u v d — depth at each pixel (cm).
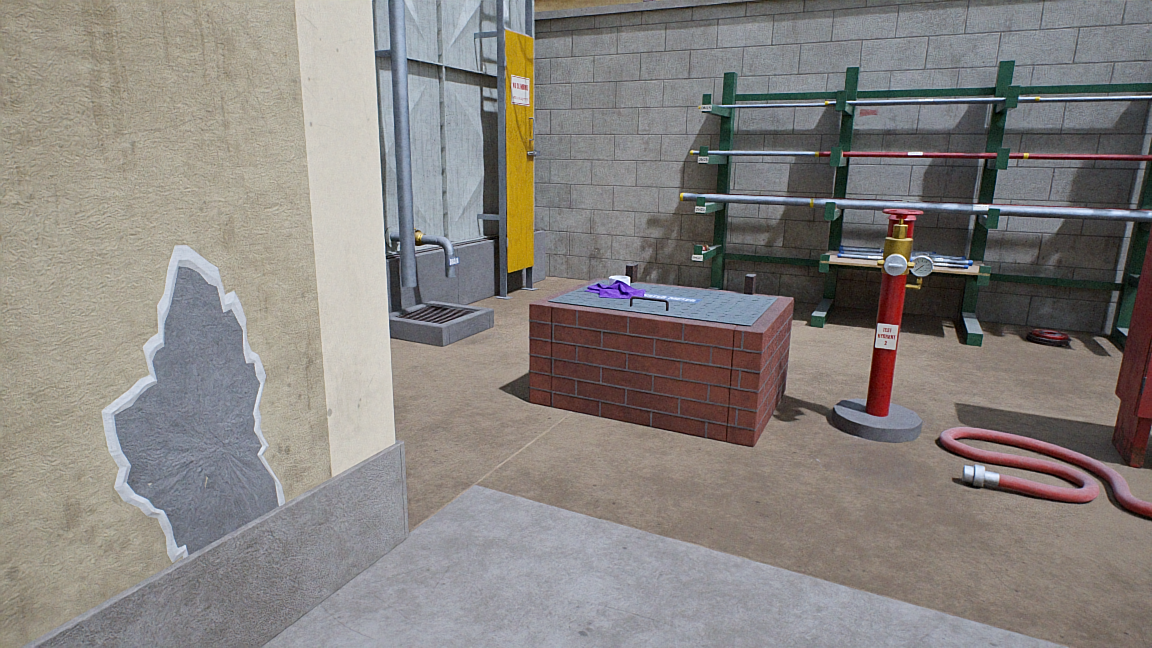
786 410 292.9
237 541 139.5
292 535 152.7
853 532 197.7
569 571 177.3
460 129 478.8
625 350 270.5
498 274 523.3
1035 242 438.3
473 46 481.3
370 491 174.8
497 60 475.1
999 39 424.8
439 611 161.1
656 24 519.6
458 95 472.3
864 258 439.6
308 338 152.5
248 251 135.8
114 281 113.2
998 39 425.1
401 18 365.0
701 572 177.6
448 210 470.4
